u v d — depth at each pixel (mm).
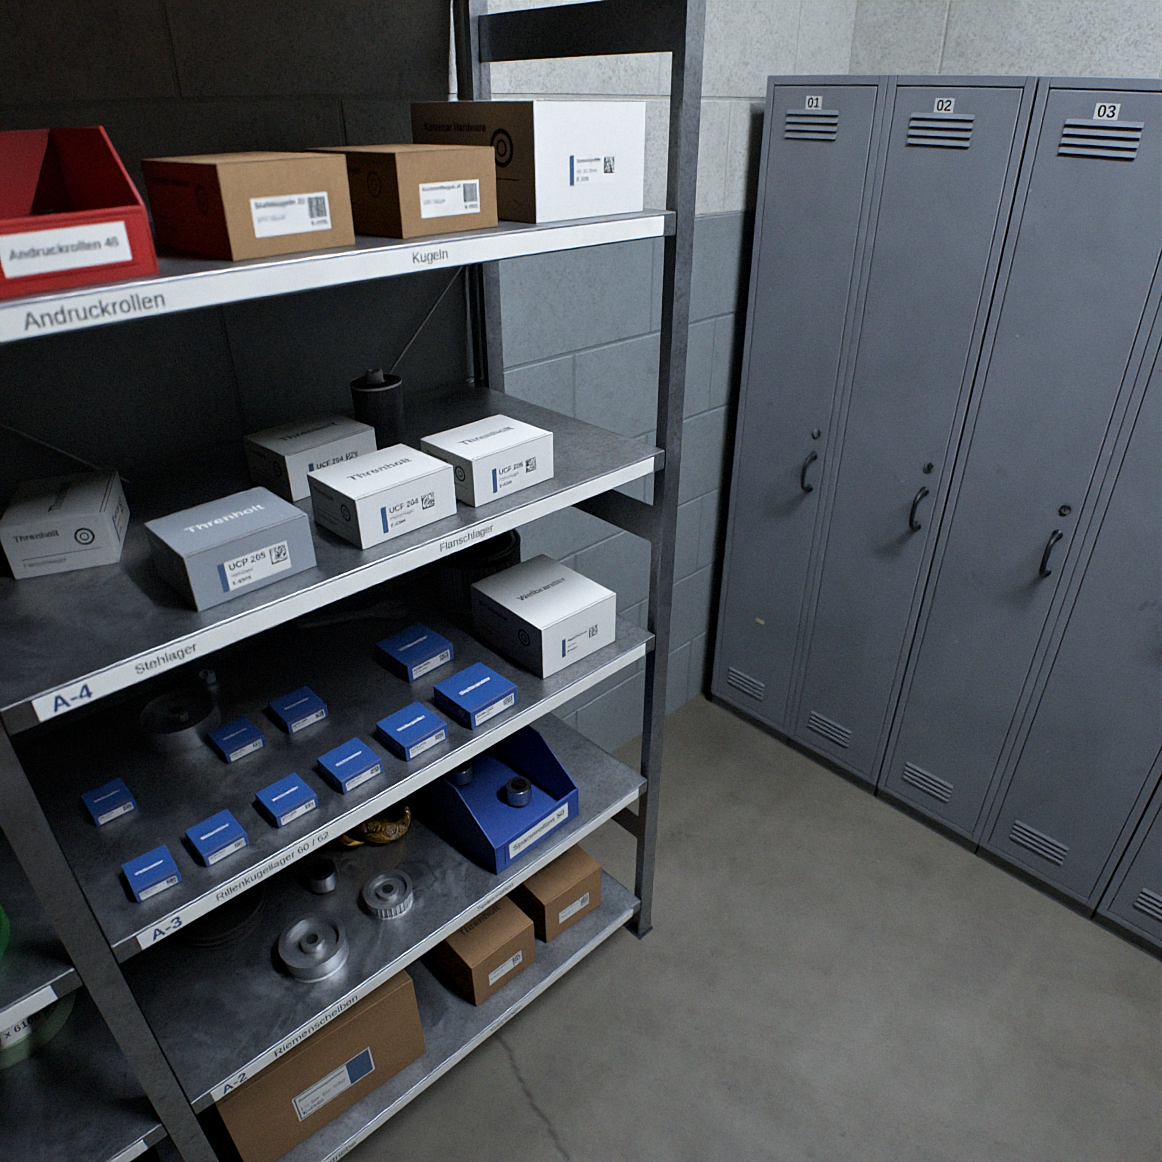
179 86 1098
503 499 1168
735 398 2291
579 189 1054
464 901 1434
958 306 1695
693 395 2155
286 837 1094
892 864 2141
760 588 2379
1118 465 1577
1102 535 1644
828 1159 1523
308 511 1136
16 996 884
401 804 1574
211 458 1328
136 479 1257
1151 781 1738
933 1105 1605
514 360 1696
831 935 1958
